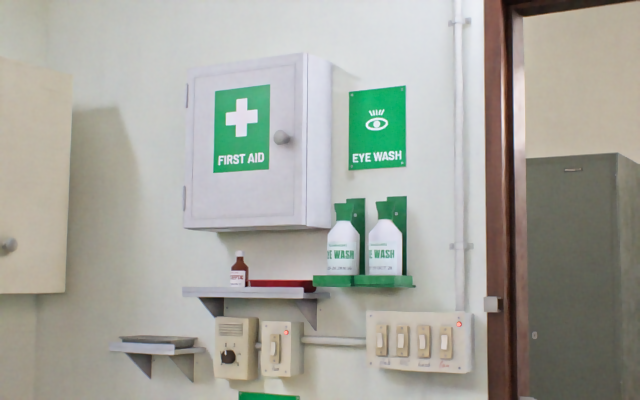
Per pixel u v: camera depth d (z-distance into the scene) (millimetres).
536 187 3744
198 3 2421
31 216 2272
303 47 2241
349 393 2089
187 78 2247
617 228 3567
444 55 2048
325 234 2160
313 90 2111
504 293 1927
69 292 2559
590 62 4159
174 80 2438
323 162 2134
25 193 2259
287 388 2173
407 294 2039
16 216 2232
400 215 2062
